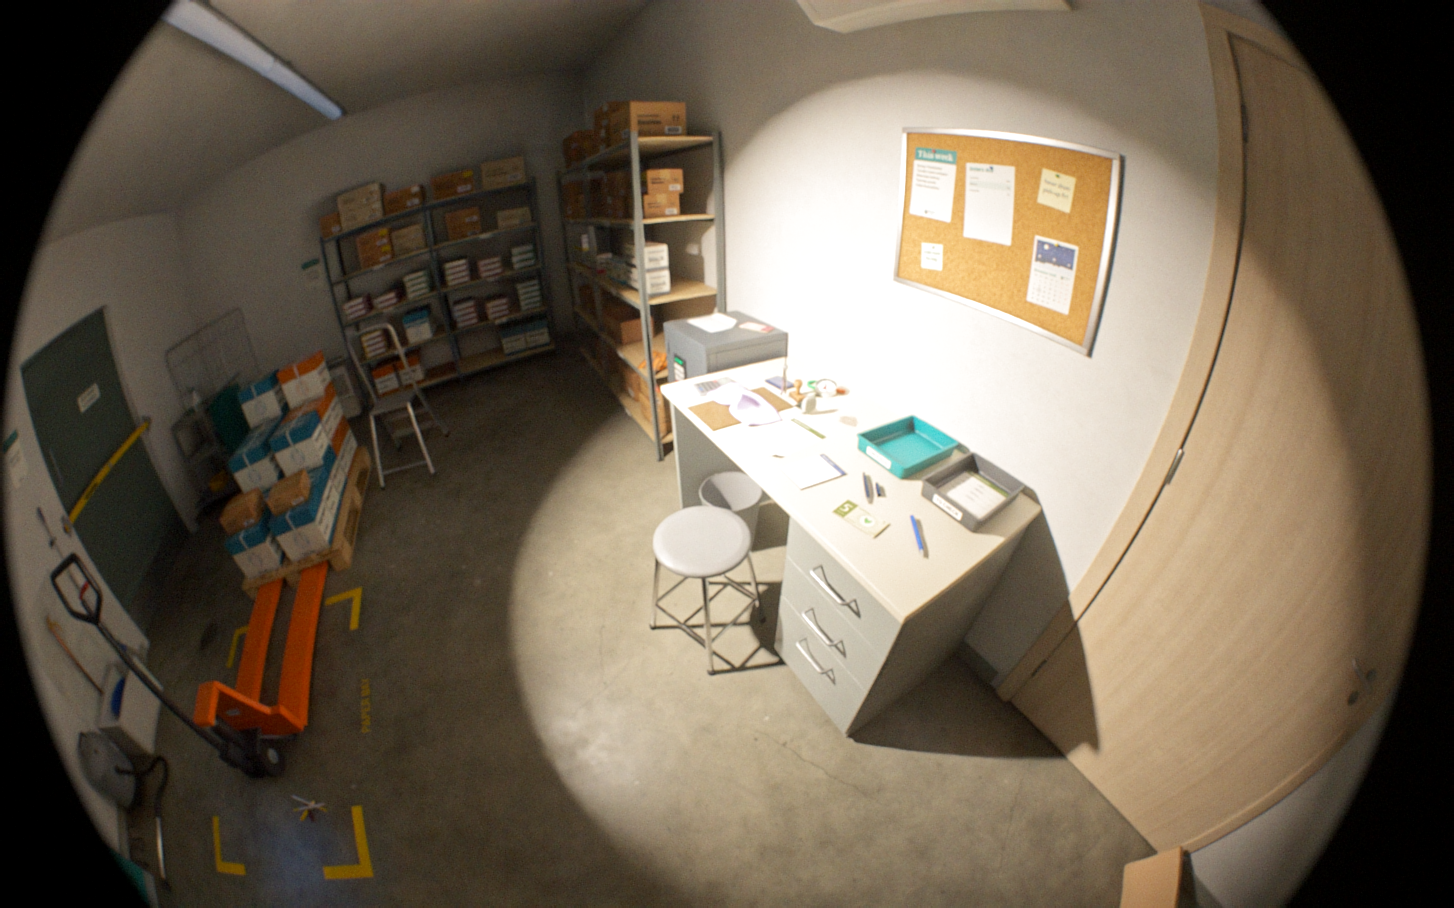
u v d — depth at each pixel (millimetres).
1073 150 593
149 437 1373
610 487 2368
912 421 1344
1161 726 664
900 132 997
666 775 1160
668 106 1630
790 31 1108
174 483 1690
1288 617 323
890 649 898
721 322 1969
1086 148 559
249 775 712
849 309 1497
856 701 1081
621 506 2237
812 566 1103
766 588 1787
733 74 1481
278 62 674
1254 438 423
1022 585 1137
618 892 836
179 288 1664
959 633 1269
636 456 2608
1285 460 347
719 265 2117
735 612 1692
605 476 2452
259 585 1494
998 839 847
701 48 1568
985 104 728
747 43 1314
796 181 1471
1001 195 821
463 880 780
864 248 1326
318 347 3088
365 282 3093
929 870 824
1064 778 943
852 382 1614
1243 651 445
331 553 1721
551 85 2971
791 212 1568
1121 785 765
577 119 3299
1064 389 877
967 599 1060
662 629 1631
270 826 638
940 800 1008
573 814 1032
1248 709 390
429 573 1830
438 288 3151
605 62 2562
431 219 3125
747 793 1108
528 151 3269
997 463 1137
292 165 2032
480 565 1889
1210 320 462
